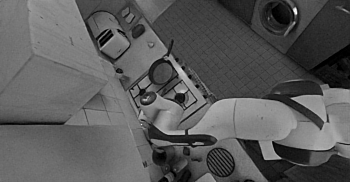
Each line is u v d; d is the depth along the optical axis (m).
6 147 0.192
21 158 0.198
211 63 1.917
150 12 2.627
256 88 1.626
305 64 1.363
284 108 0.265
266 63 1.640
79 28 0.311
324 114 0.282
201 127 0.342
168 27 2.369
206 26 2.076
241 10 1.662
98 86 0.265
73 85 0.231
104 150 0.322
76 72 0.215
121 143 0.382
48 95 0.221
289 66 1.540
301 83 0.298
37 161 0.210
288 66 1.544
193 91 0.989
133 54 1.304
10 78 0.176
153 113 0.481
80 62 0.232
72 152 0.260
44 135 0.240
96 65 0.269
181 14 2.315
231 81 1.758
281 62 1.580
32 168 0.200
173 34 2.294
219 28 1.981
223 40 1.918
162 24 2.439
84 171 0.256
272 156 0.775
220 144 0.838
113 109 0.934
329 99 0.456
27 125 0.229
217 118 0.323
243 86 1.688
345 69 1.298
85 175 0.254
